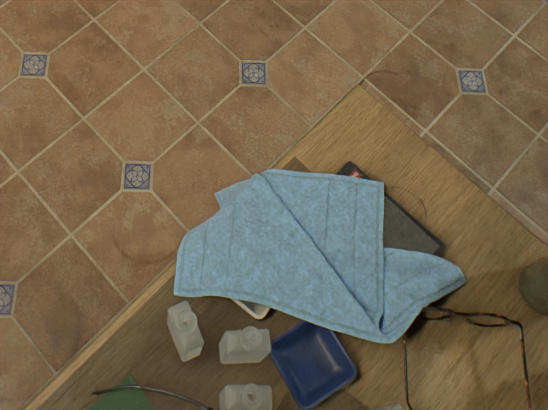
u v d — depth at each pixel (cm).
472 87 212.0
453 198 102.5
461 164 199.5
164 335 92.1
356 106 109.6
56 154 197.7
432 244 96.5
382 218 97.7
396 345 92.3
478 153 201.3
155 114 204.7
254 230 96.7
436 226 100.4
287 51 216.5
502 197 195.1
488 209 101.8
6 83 208.4
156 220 189.1
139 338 91.8
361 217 98.0
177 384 89.2
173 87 209.2
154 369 90.0
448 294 95.7
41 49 214.5
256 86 210.3
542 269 90.4
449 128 205.0
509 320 90.2
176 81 210.3
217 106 206.6
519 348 92.5
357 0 226.8
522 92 211.6
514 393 89.8
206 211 190.7
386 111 109.3
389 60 215.9
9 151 197.8
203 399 88.5
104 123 202.8
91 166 196.2
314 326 92.5
